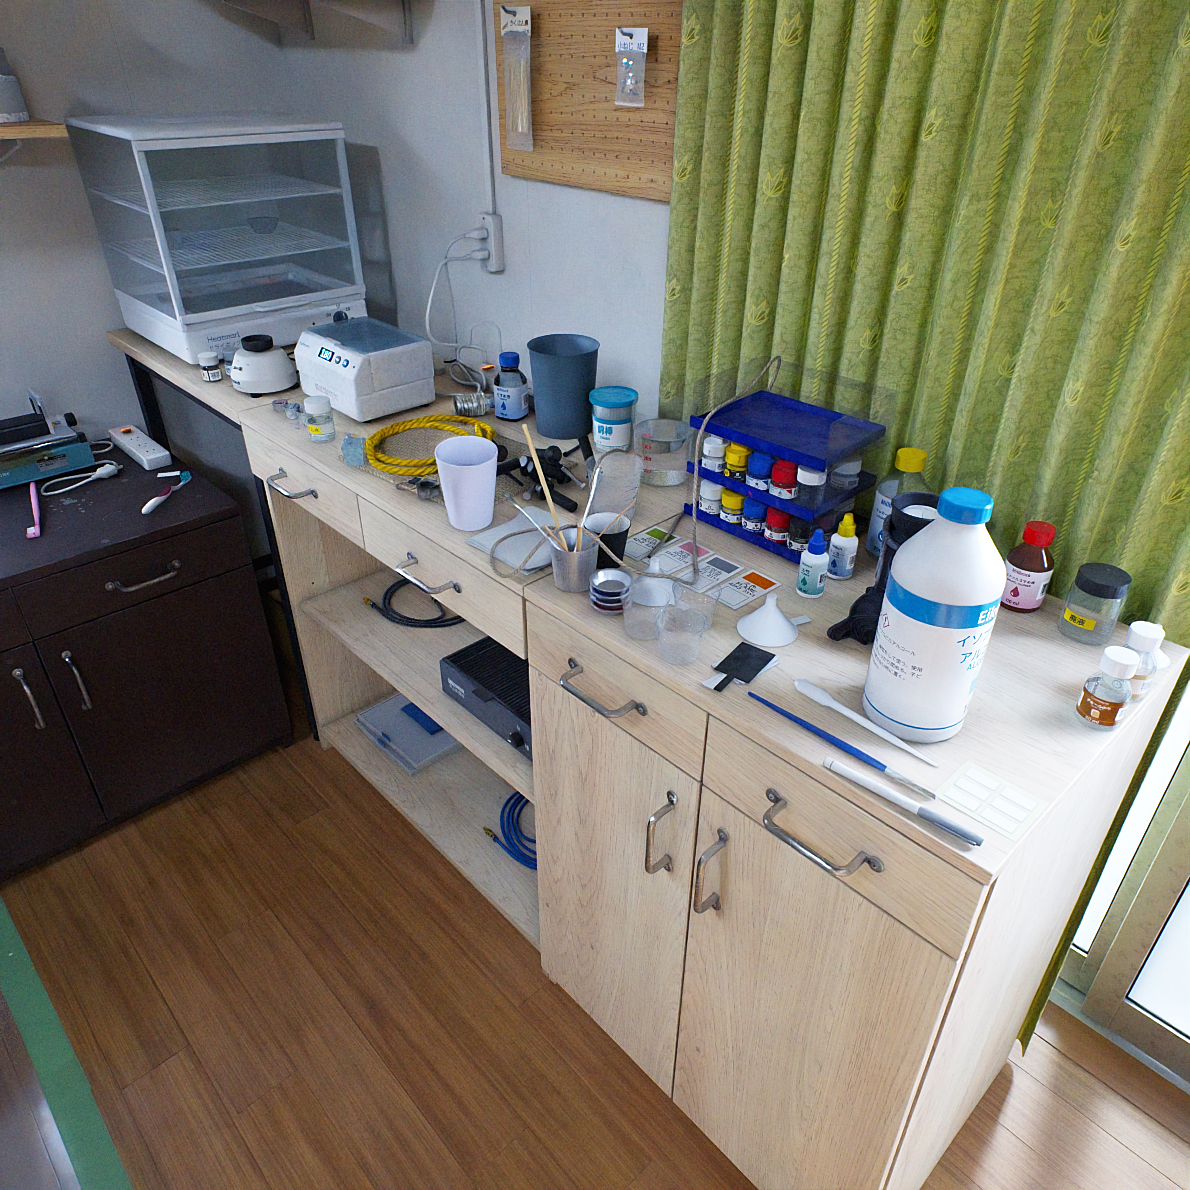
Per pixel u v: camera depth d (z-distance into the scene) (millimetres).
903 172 1024
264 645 1785
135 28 1761
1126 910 1348
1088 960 1431
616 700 994
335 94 1865
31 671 1495
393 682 1540
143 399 1972
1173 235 880
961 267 1001
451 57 1565
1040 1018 1430
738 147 1138
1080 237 915
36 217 1770
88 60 1730
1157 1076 1357
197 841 1731
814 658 931
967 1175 1240
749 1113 1116
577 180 1425
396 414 1518
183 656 1673
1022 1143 1275
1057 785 777
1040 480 1016
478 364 1666
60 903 1613
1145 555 979
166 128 1557
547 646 1060
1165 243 886
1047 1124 1297
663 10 1199
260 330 1754
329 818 1780
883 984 839
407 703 1949
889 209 1040
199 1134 1281
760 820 883
